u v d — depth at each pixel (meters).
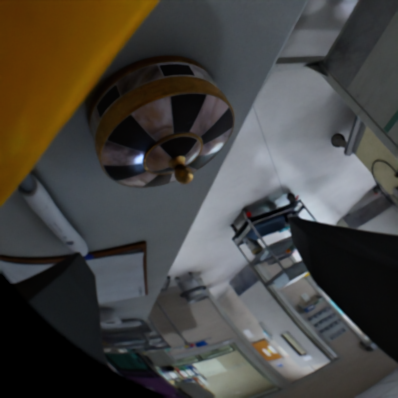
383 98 1.461
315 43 1.902
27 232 0.162
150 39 0.144
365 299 0.058
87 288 0.064
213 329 3.255
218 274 4.209
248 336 5.183
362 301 0.060
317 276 0.078
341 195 4.527
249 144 2.198
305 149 2.747
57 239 0.188
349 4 1.852
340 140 2.830
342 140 2.823
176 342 2.828
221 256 3.607
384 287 0.051
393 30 1.422
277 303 4.140
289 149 2.579
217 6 0.155
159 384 1.289
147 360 0.978
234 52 0.180
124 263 0.264
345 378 3.006
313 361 3.638
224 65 0.182
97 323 0.055
